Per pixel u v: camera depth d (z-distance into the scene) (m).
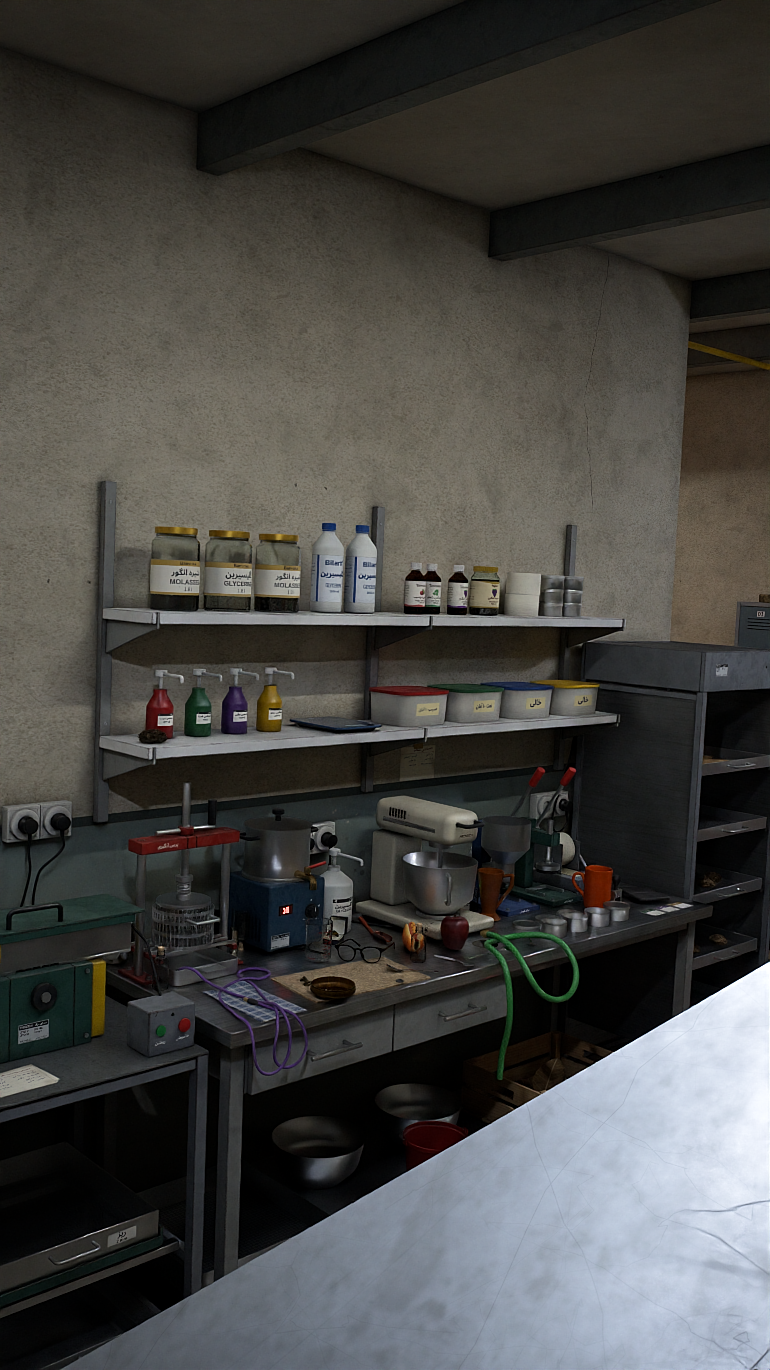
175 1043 2.699
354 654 3.681
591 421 4.324
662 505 4.653
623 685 4.509
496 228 3.874
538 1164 0.252
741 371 6.510
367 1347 0.228
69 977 2.677
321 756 3.631
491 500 4.018
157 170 3.084
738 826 4.265
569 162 3.396
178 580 3.024
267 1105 3.617
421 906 3.503
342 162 3.475
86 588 3.063
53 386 2.952
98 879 3.163
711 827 4.151
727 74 2.759
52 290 2.926
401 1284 0.237
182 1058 2.666
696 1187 0.234
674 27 2.538
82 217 2.960
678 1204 0.232
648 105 2.963
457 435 3.885
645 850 4.196
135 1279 3.215
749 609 5.998
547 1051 4.217
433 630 3.895
